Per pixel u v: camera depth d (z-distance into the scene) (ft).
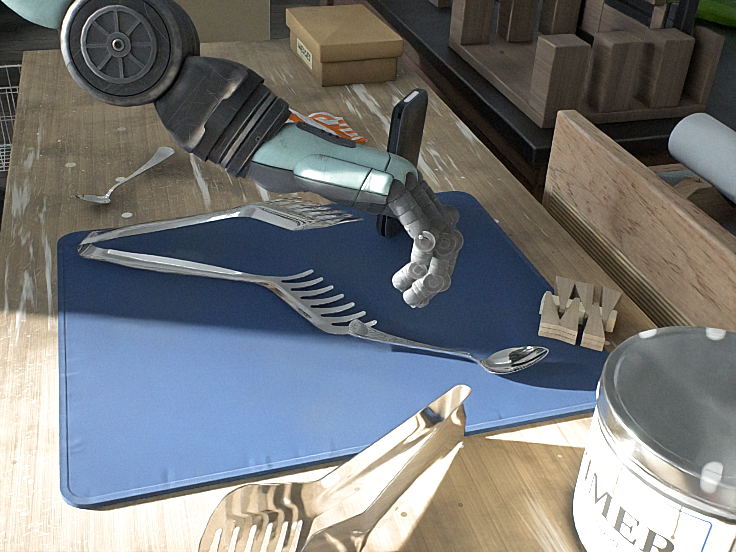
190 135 1.711
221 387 1.869
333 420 1.795
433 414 1.694
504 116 3.275
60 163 2.784
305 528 1.502
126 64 1.656
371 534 1.466
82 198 2.544
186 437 1.736
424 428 1.694
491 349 2.023
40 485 1.631
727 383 1.452
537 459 1.741
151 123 3.084
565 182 2.737
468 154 2.971
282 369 1.929
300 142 1.744
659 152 3.212
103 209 2.540
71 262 2.267
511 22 3.845
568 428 1.823
